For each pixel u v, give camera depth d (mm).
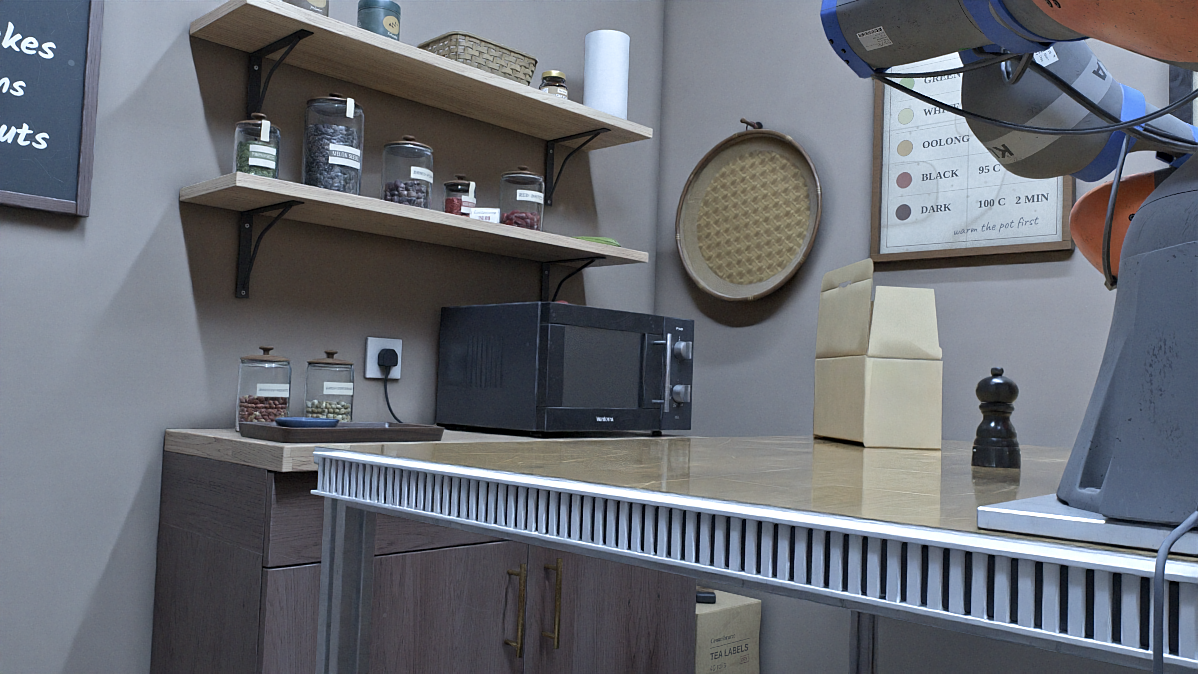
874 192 2206
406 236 2040
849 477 901
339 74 1930
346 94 1981
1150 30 577
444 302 2158
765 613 2367
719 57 2584
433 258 2137
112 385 1641
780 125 2431
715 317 2536
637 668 1994
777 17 2459
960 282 2075
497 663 1719
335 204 1697
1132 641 467
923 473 985
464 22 2209
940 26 857
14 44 1518
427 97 2063
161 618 1655
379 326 2032
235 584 1469
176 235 1724
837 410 1585
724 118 2558
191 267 1743
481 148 2241
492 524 800
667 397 2023
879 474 950
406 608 1578
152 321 1691
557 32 2427
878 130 2209
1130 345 575
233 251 1801
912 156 2162
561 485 758
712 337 2538
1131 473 506
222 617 1493
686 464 987
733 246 2477
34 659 1550
